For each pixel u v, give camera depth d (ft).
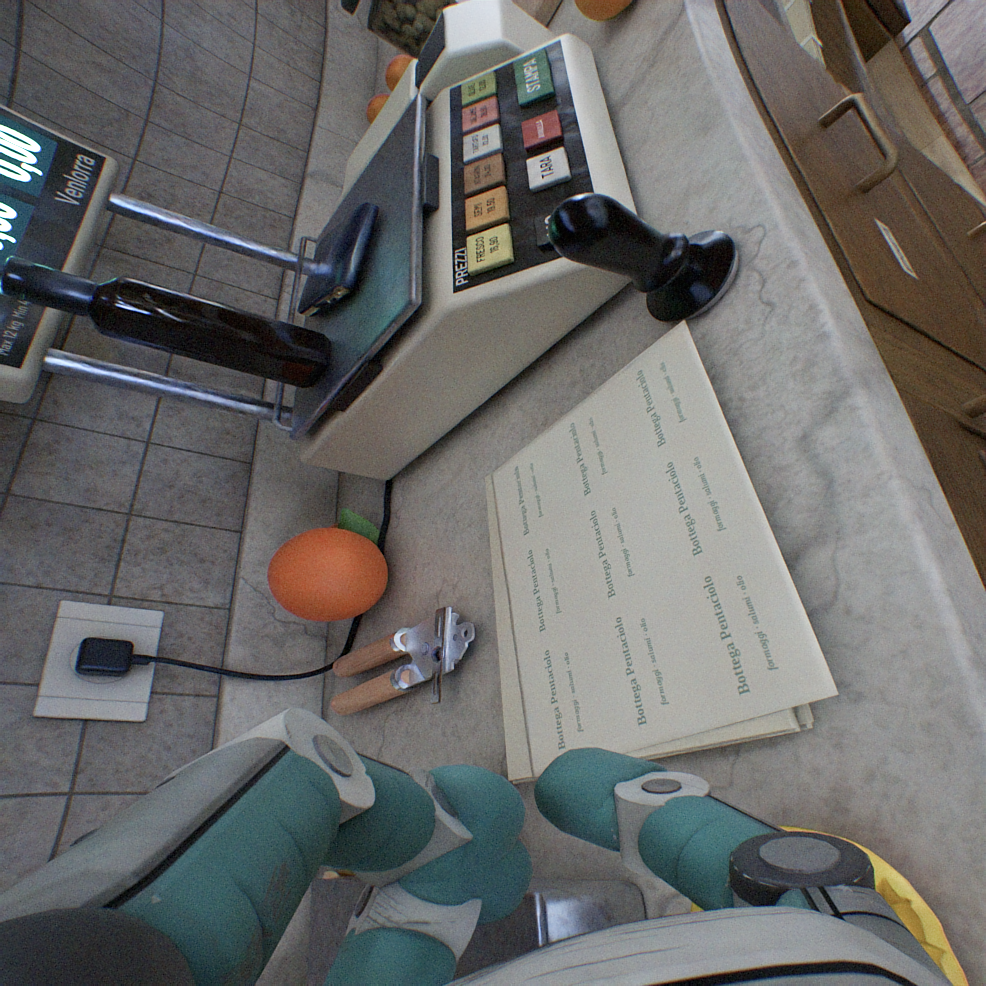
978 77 4.476
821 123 1.930
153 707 2.043
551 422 1.651
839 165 1.793
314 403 1.921
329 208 3.477
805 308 1.142
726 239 1.287
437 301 1.563
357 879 1.476
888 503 0.943
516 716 1.373
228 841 0.182
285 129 3.668
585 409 1.459
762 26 2.101
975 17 4.657
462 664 1.680
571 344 1.671
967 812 0.765
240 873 0.173
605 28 1.979
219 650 2.229
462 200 1.690
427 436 2.010
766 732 0.937
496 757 1.479
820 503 1.026
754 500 1.054
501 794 0.392
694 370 1.229
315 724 0.303
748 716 0.963
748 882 0.300
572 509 1.402
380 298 1.704
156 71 3.341
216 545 2.390
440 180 1.785
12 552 2.027
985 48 4.517
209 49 3.636
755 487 1.127
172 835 0.169
